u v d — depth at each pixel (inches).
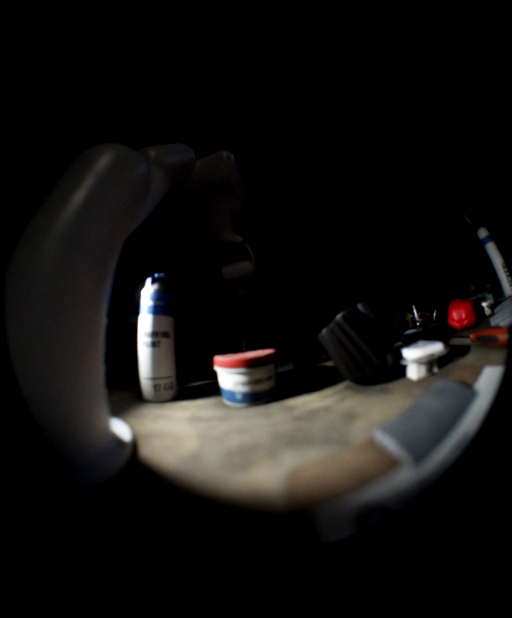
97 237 2.49
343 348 5.65
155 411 4.94
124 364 15.11
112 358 15.00
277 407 5.61
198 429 3.97
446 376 2.52
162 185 6.21
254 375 6.39
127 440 2.11
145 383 6.13
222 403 6.56
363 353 5.06
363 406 3.81
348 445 2.26
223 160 9.44
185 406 5.98
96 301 2.62
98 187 2.14
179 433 3.55
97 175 1.99
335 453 2.15
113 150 2.13
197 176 10.46
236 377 6.32
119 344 15.82
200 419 4.76
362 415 3.32
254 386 6.23
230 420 4.76
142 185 3.80
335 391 5.93
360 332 5.42
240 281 22.46
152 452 2.25
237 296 22.31
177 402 6.41
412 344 4.81
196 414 5.20
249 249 18.56
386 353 4.53
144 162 3.51
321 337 6.78
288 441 3.11
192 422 4.45
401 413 2.13
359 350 5.16
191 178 10.52
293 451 2.63
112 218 2.93
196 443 3.11
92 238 2.32
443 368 3.07
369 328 5.41
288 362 27.11
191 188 11.80
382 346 4.76
